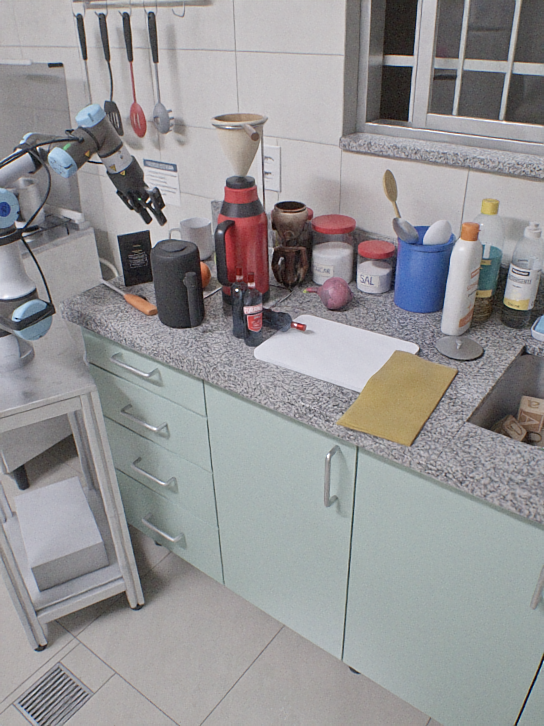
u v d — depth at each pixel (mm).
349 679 1562
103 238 2204
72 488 1837
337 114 1419
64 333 1543
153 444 1552
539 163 1191
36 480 2238
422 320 1325
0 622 1727
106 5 1643
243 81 1537
